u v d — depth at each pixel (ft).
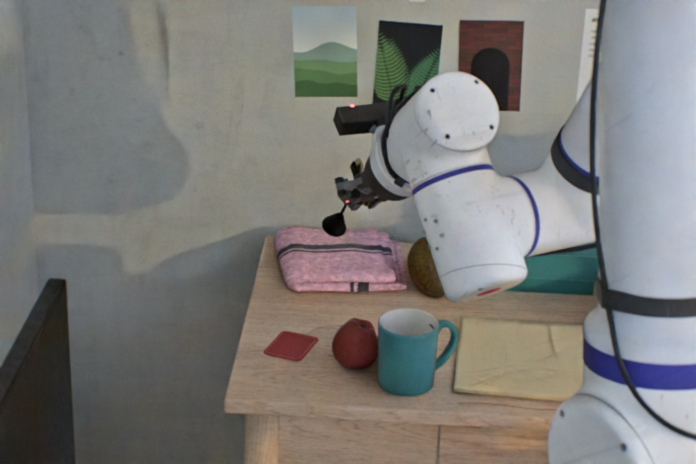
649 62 4.315
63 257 8.214
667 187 4.404
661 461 4.566
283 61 7.678
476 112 5.523
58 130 7.903
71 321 8.378
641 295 4.534
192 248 8.149
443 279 5.592
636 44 4.324
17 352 5.327
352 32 7.589
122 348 8.433
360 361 6.649
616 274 4.582
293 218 8.042
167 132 7.875
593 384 4.713
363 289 7.453
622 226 4.517
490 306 7.364
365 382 6.633
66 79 7.782
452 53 7.613
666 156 4.377
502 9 7.503
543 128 7.754
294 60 7.667
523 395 6.530
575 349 6.902
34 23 7.665
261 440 6.626
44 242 8.182
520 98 7.687
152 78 7.755
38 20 7.657
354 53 7.634
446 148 5.481
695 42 4.270
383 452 6.649
